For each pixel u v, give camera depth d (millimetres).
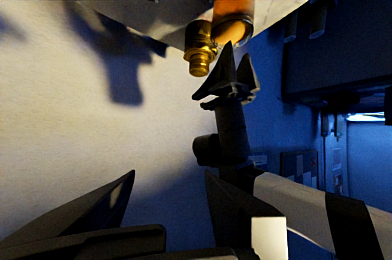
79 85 434
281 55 1195
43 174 397
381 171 2217
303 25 1136
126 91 506
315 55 1053
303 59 1109
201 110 705
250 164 258
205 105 274
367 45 881
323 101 1229
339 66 951
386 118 913
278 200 184
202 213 709
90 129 448
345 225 149
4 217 371
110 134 478
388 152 2182
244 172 228
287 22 982
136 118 525
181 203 639
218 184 107
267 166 1073
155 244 52
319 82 1019
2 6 373
